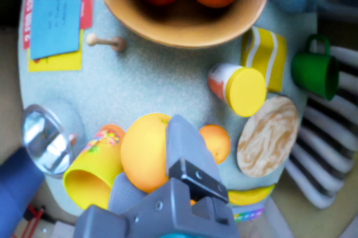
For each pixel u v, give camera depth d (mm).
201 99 257
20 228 1024
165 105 255
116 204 112
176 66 231
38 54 179
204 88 250
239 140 275
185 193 57
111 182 158
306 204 418
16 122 339
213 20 182
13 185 380
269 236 608
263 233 666
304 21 202
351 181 216
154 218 52
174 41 150
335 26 246
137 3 166
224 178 337
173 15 191
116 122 258
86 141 266
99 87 230
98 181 219
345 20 156
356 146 161
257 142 300
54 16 160
